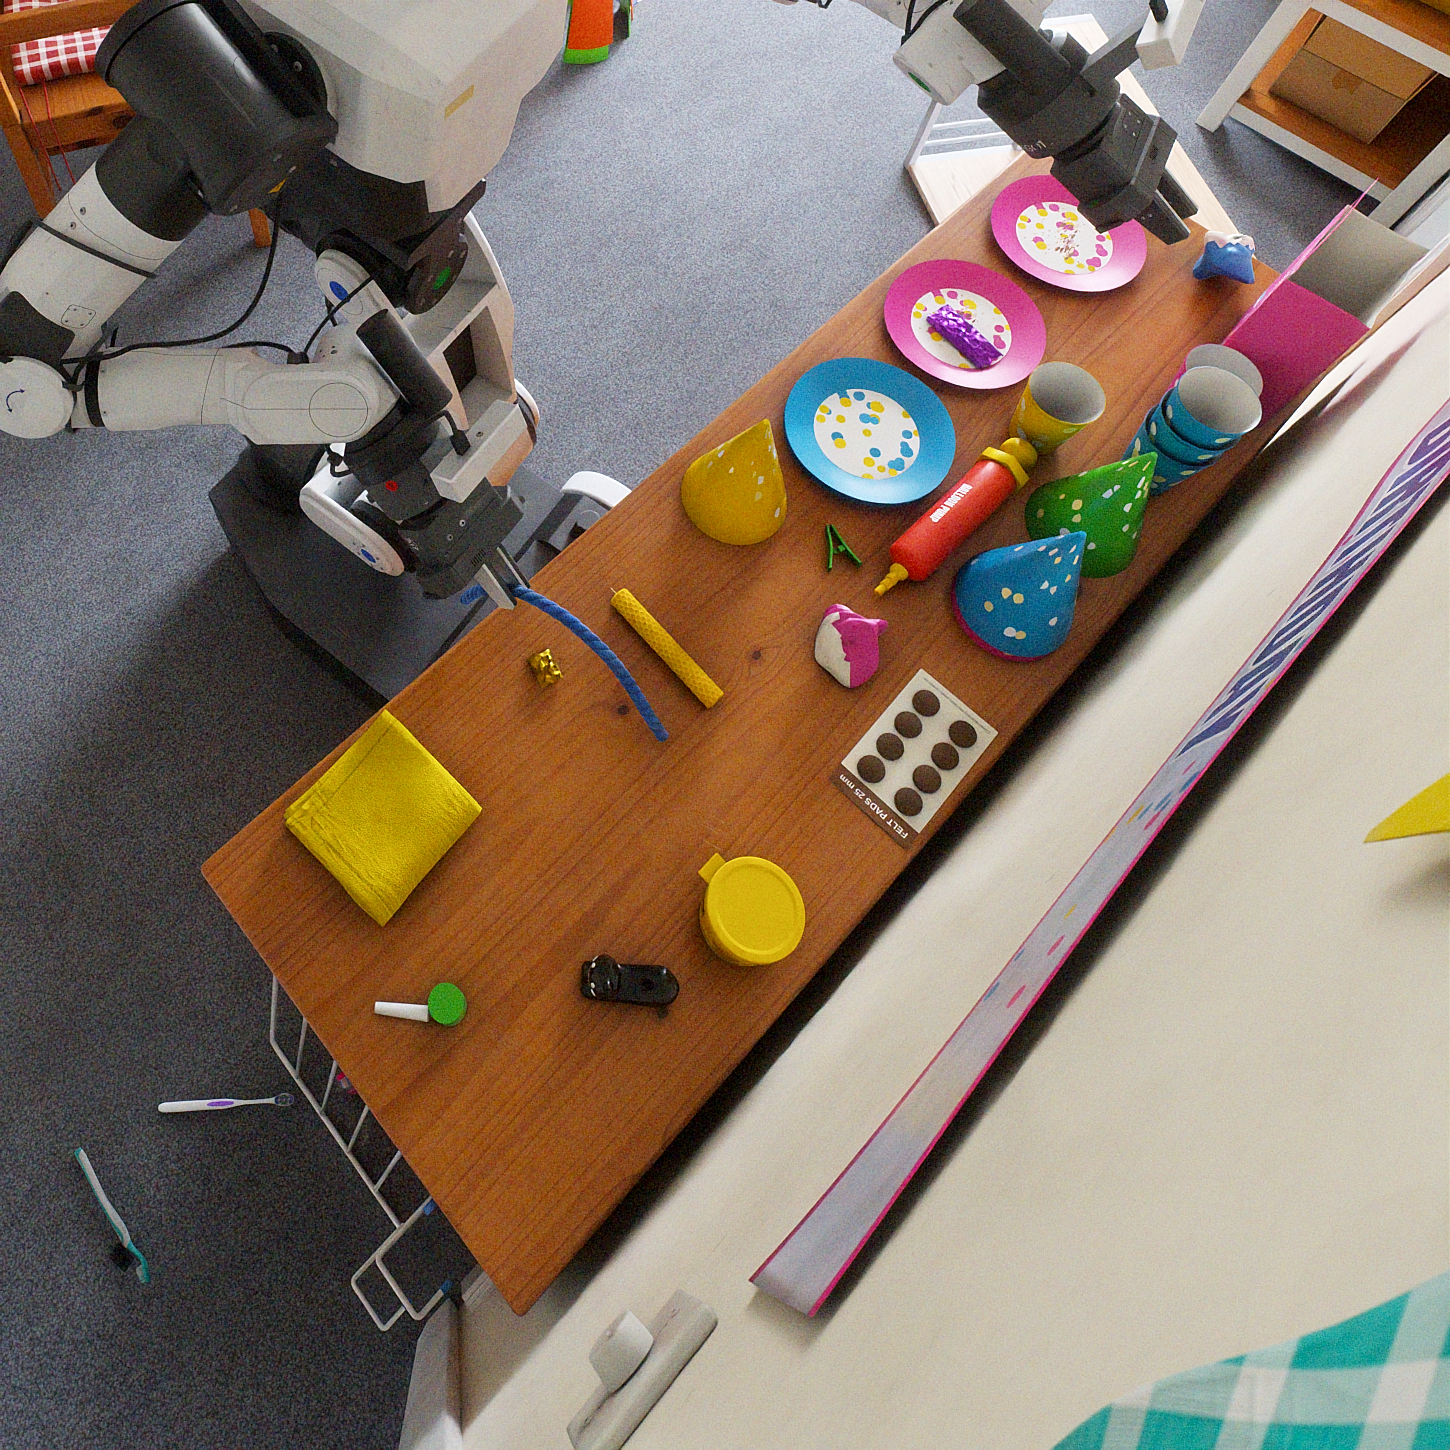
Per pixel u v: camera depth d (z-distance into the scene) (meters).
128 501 2.206
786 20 2.900
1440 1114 0.250
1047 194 1.478
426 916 1.040
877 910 1.183
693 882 1.052
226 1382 1.512
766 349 2.369
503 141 1.130
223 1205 1.614
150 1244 1.592
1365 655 0.529
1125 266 1.409
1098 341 1.361
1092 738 0.932
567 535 1.922
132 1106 1.679
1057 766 0.965
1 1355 1.530
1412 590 0.545
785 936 0.966
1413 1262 0.224
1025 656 1.145
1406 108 2.553
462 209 1.228
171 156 0.868
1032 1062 0.479
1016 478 1.219
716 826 1.077
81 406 0.992
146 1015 1.741
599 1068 0.975
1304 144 2.539
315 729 1.967
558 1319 0.903
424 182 1.056
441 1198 0.929
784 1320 0.486
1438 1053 0.266
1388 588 0.579
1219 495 1.252
